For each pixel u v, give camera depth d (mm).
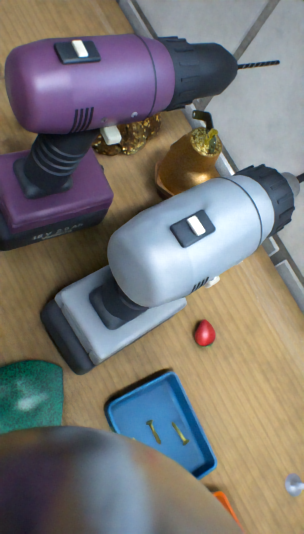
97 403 426
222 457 453
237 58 522
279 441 484
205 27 541
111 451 70
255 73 504
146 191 543
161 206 279
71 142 348
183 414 448
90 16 620
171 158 487
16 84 283
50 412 382
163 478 66
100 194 435
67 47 280
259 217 295
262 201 302
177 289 268
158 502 56
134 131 538
